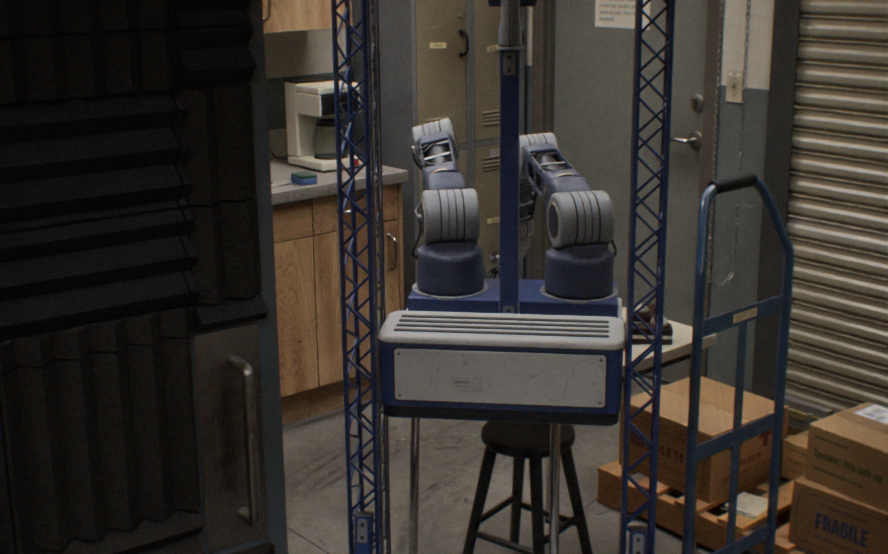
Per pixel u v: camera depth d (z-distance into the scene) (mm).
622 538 2252
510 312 2398
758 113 4311
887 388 4062
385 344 2213
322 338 4494
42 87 1524
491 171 5104
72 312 1596
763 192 2847
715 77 4411
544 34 5040
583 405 2185
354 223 2282
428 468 4185
